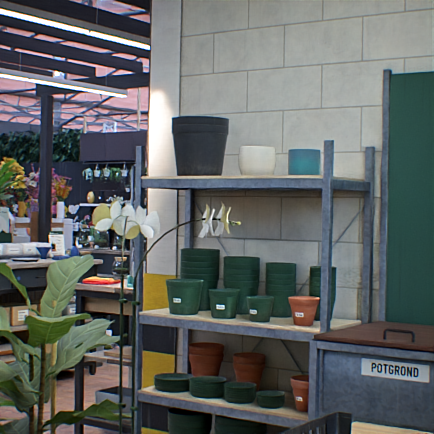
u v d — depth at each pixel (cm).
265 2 419.6
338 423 150.7
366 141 390.4
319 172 380.3
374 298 388.2
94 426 499.1
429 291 370.2
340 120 397.5
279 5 415.2
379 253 386.9
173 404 398.1
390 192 380.1
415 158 373.7
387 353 314.8
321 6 402.7
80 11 644.6
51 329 159.6
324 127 402.1
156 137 455.2
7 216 947.5
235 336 429.2
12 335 165.7
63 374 708.1
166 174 451.6
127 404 495.3
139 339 410.0
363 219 391.2
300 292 409.1
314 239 405.0
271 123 417.8
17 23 678.8
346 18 395.6
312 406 331.8
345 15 395.9
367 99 390.0
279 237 415.4
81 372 506.7
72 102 2137.9
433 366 308.4
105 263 907.8
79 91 942.0
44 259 698.6
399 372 315.5
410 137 374.9
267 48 419.0
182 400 395.2
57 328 159.7
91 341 169.2
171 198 449.8
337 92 398.3
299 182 361.8
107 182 1739.6
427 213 370.7
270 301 378.5
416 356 308.6
